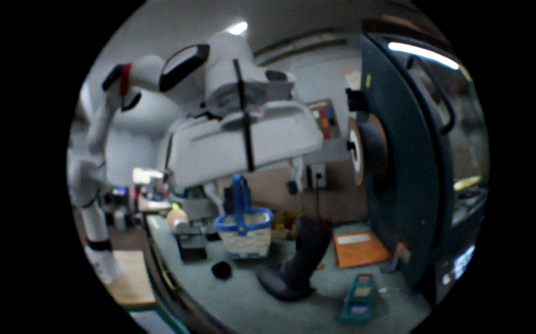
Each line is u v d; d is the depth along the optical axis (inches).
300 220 5.75
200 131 5.00
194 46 3.87
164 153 74.26
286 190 27.94
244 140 5.44
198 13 12.83
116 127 47.52
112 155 45.88
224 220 13.57
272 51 39.38
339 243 11.84
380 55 4.14
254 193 31.76
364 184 20.61
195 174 4.84
